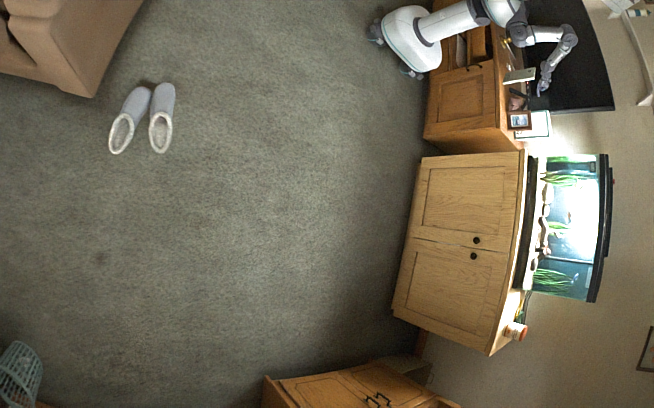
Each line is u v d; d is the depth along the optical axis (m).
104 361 0.629
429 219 1.415
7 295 0.366
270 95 1.063
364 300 1.406
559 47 0.812
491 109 1.217
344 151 1.297
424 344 1.677
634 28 0.714
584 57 0.963
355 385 1.067
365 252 1.396
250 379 1.015
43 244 0.524
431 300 1.278
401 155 1.539
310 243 1.200
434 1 1.680
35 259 0.493
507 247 1.023
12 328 0.348
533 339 1.109
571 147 1.168
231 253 0.989
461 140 1.487
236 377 0.976
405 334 1.644
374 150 1.412
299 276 1.170
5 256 0.388
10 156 0.415
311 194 1.197
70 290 0.585
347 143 1.306
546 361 0.994
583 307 0.932
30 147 0.480
